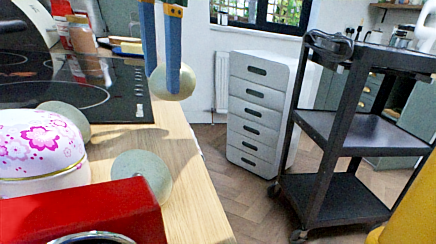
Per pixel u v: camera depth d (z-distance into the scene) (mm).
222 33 2394
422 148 1255
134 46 865
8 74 536
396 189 2272
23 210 144
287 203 1860
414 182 348
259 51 1819
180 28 323
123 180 180
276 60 1575
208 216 277
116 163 242
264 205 1801
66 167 240
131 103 503
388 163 2502
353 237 1661
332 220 1451
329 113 1535
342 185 1803
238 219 1641
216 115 2877
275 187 1824
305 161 2463
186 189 310
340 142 1080
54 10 766
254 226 1609
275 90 1632
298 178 1792
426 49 1928
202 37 2354
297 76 1352
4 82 495
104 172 314
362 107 2546
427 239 344
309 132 1280
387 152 1205
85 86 545
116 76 641
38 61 649
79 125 321
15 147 203
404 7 2349
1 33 504
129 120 436
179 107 542
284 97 1622
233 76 1769
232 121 1976
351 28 2825
